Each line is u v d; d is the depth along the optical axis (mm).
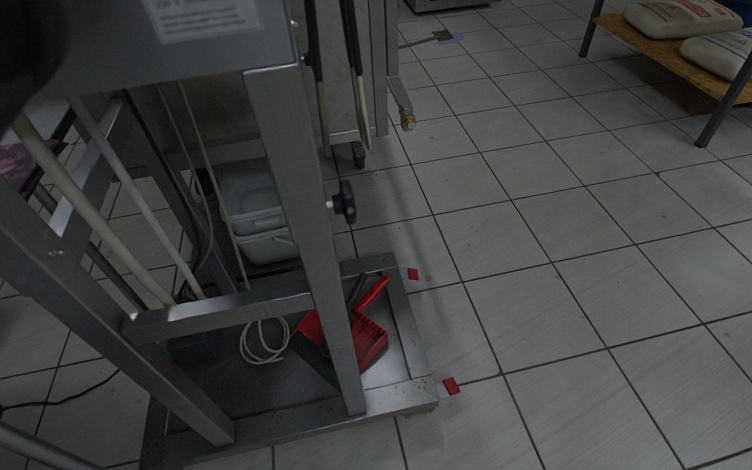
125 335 508
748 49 1559
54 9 183
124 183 453
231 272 1073
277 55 295
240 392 942
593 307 1164
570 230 1371
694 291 1182
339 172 1647
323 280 504
